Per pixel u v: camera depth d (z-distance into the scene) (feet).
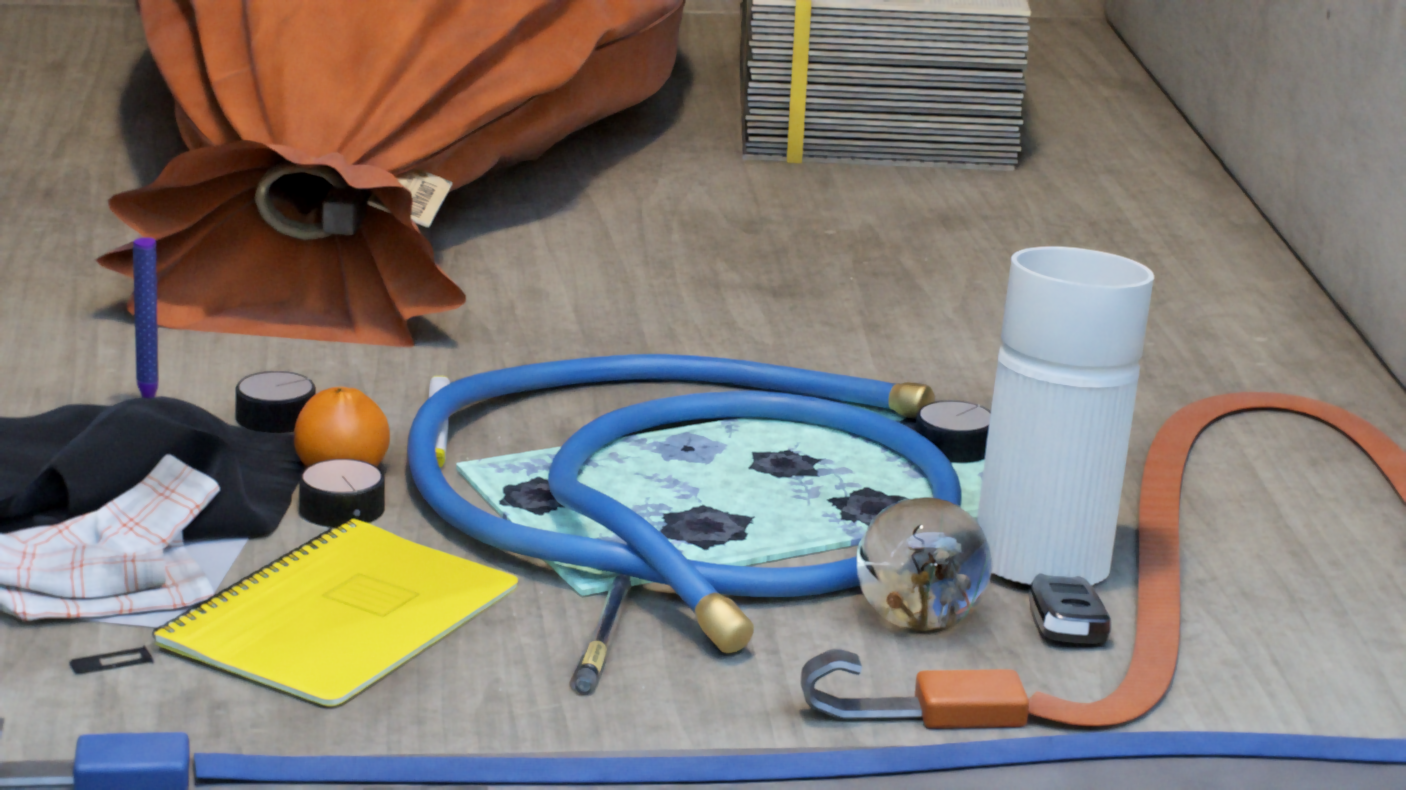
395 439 6.274
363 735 5.156
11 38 8.693
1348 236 7.084
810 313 7.024
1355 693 5.454
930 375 6.717
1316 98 7.312
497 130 7.325
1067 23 9.328
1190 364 6.845
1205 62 8.245
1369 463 6.388
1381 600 5.801
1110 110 8.543
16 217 7.364
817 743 5.202
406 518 5.935
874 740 5.220
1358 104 7.012
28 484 5.911
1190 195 7.907
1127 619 5.680
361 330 6.779
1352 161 7.054
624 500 6.017
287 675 5.292
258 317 6.849
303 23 7.147
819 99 7.938
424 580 5.656
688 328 6.906
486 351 6.728
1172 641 5.572
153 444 5.836
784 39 7.872
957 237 7.536
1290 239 7.514
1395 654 5.600
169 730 5.142
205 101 7.198
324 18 7.178
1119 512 6.109
